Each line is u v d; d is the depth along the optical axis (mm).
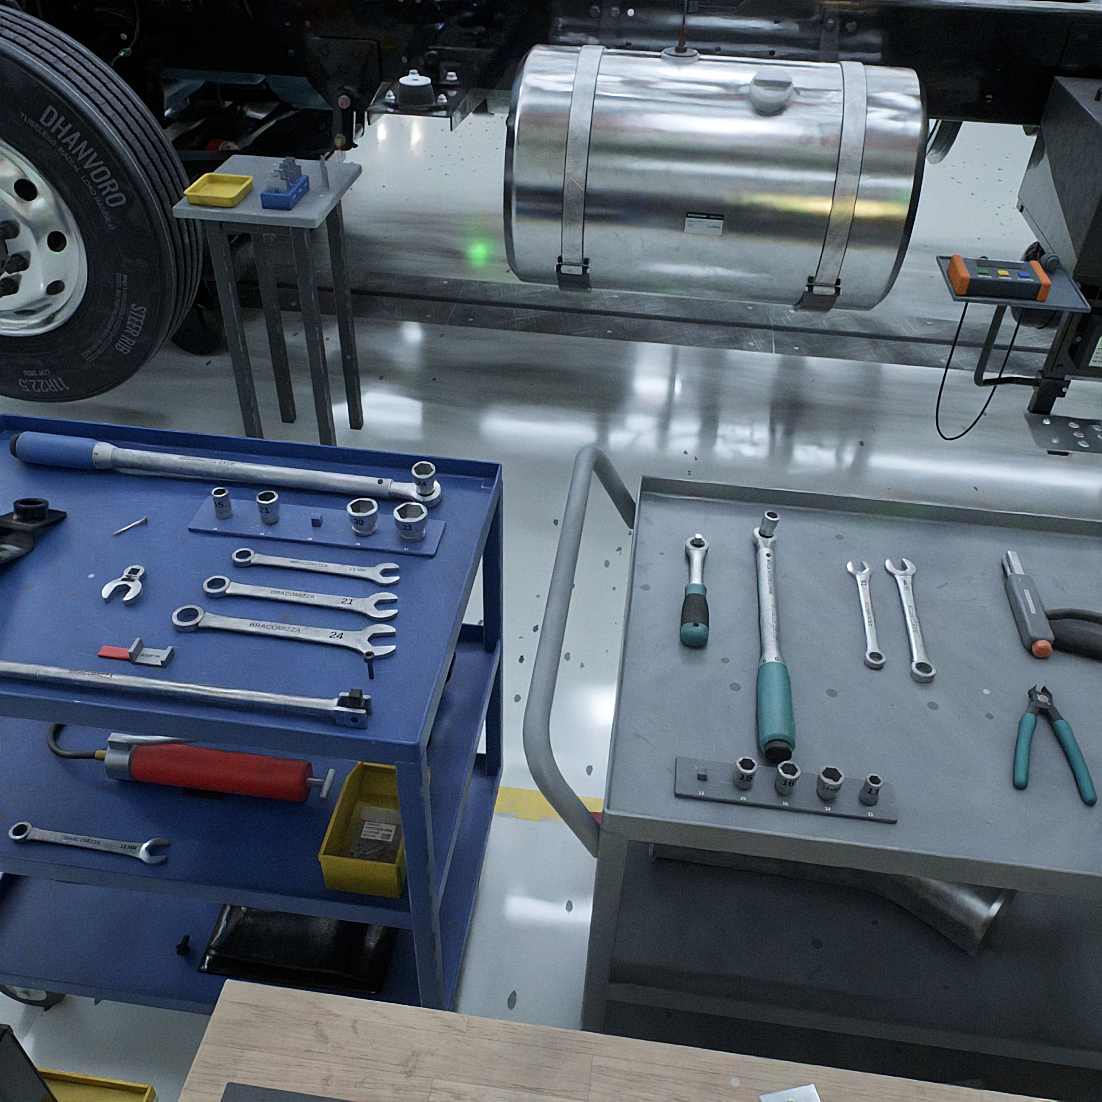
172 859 1367
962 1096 883
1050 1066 1516
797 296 2608
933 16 2682
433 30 2860
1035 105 2783
